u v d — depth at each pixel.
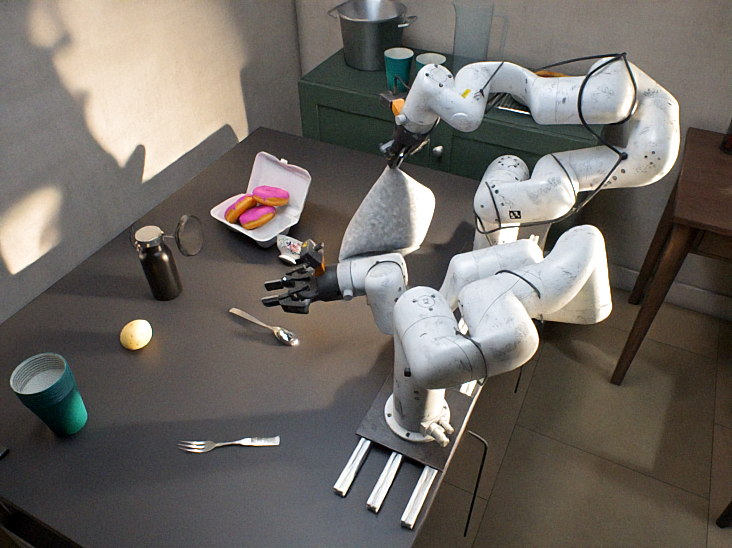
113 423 1.131
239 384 1.198
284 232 1.545
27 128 1.417
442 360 0.824
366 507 0.999
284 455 1.075
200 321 1.333
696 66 1.778
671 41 1.767
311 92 1.945
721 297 2.209
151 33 1.675
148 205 1.873
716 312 2.259
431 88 1.077
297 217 1.556
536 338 0.847
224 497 1.015
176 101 1.848
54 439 1.106
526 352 0.845
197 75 1.899
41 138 1.459
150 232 1.289
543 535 1.647
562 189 1.077
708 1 1.662
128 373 1.223
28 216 1.491
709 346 2.163
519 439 1.878
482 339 0.825
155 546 0.953
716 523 1.664
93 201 1.667
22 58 1.354
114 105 1.633
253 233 1.527
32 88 1.398
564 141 1.645
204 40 1.880
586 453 1.838
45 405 1.020
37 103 1.421
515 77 1.102
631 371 2.080
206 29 1.873
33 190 1.482
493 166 1.204
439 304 0.896
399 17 1.888
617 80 0.993
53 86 1.446
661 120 1.012
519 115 1.738
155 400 1.170
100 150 1.635
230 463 1.064
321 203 1.680
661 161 1.005
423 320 0.869
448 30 2.063
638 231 2.212
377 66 1.981
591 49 1.885
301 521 0.982
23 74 1.367
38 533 1.432
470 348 0.823
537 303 0.894
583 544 1.627
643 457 1.826
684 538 1.636
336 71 1.995
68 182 1.570
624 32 1.810
